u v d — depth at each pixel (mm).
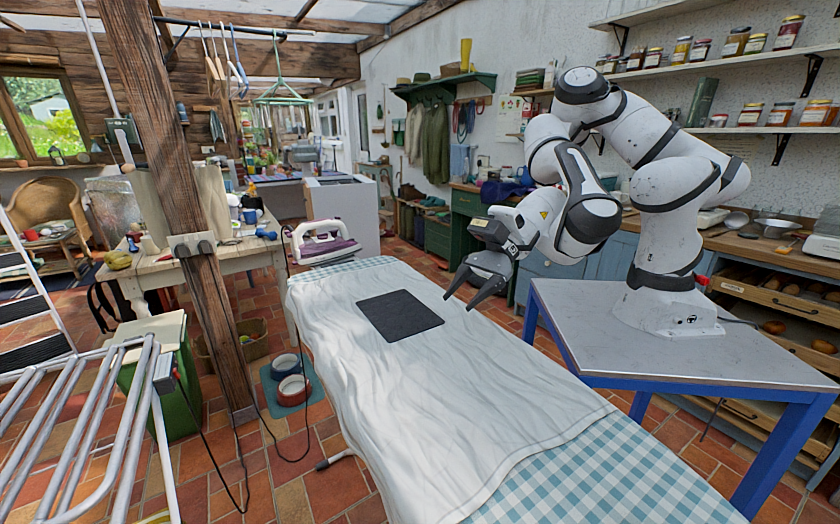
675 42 1711
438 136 3356
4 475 447
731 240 1329
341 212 2708
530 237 636
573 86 738
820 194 1403
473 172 3267
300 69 4530
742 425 1395
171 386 651
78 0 866
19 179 3521
